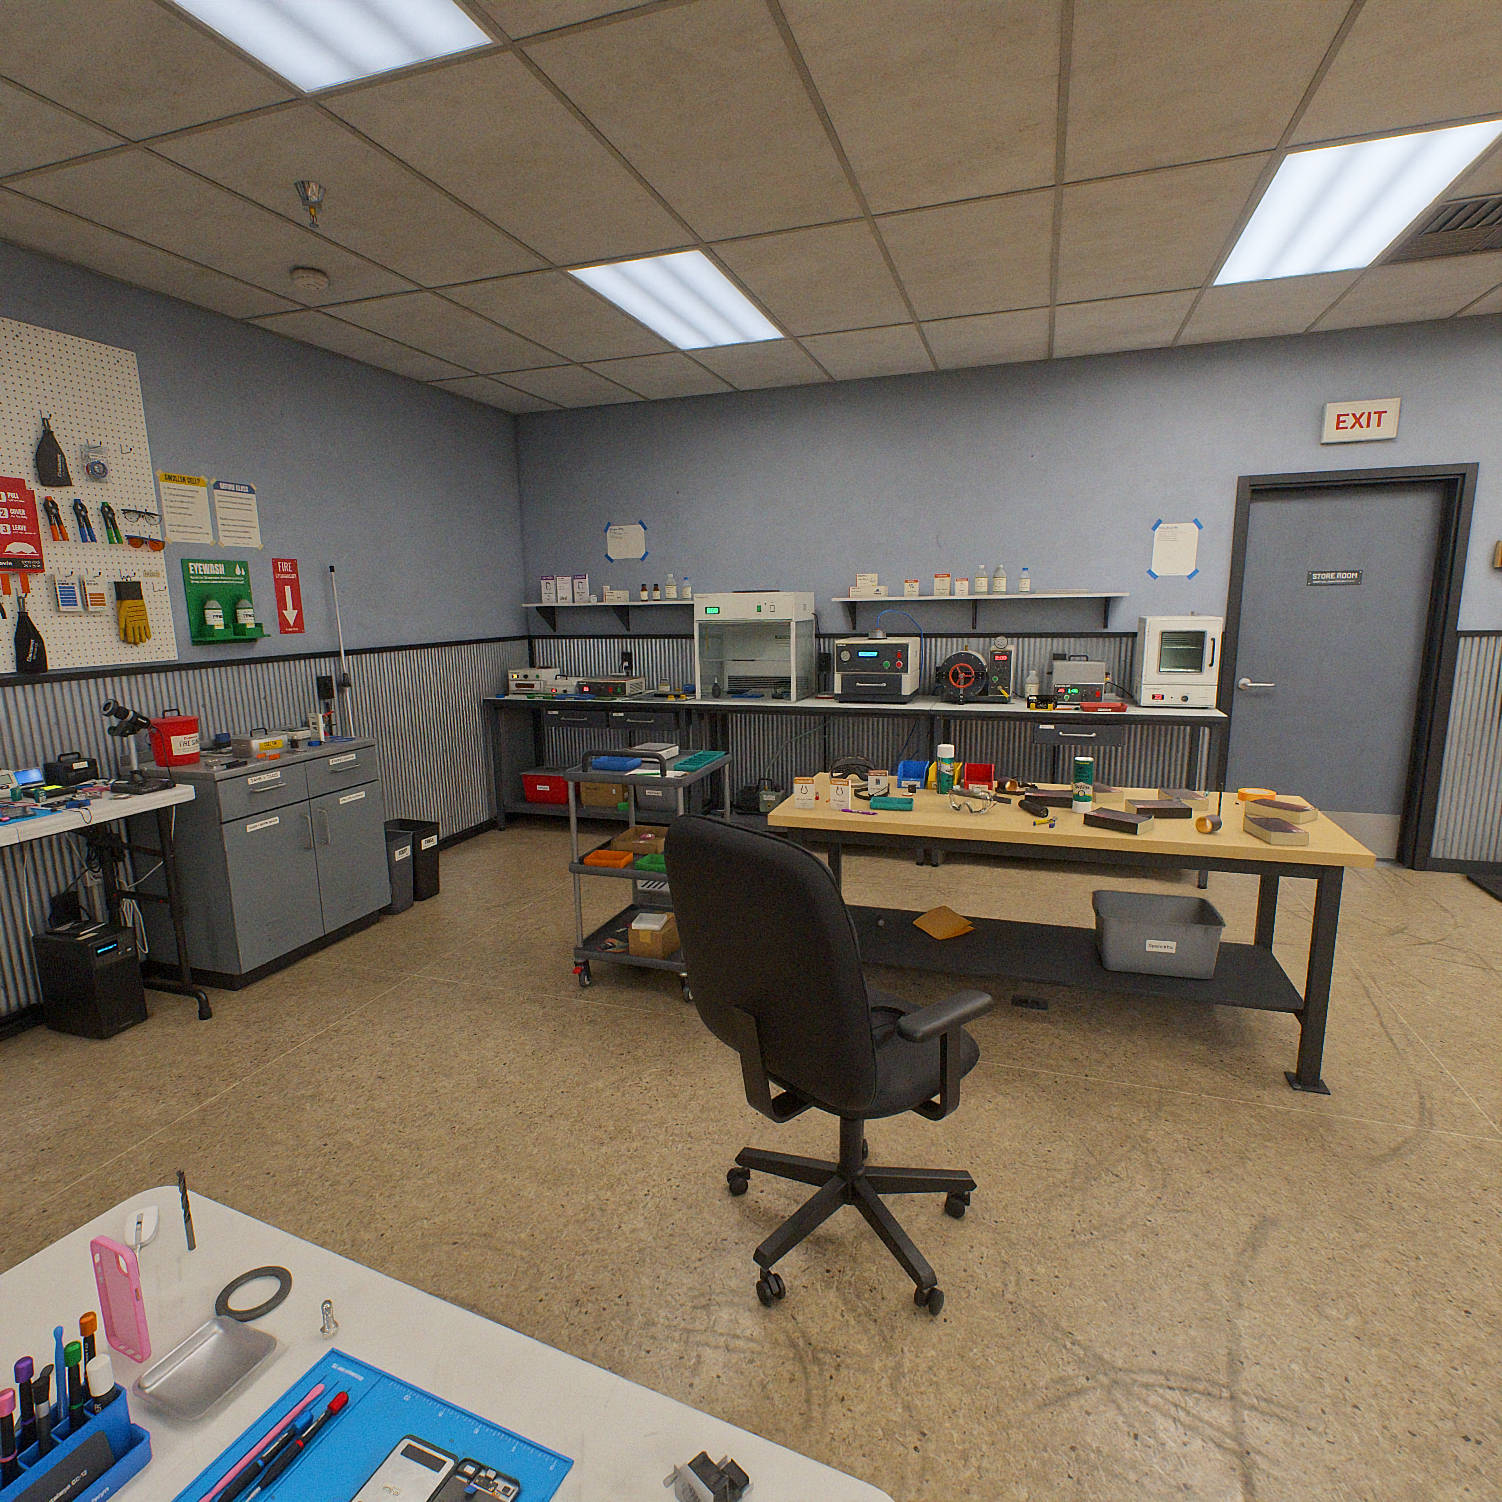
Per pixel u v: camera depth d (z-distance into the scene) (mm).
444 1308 1092
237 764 3312
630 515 5730
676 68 2083
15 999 3090
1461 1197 2132
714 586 5626
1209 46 2037
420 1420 940
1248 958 3024
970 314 3956
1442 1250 1964
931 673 5247
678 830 1764
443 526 5226
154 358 3492
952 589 5139
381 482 4720
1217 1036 2923
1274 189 2768
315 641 4335
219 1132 2493
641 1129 2469
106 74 2064
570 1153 2368
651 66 2073
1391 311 4026
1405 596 4501
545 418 5805
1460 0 1894
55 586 3145
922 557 5162
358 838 3904
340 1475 882
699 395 5410
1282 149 2510
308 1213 2153
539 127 2330
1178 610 4764
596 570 5884
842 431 5183
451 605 5329
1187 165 2594
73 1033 3075
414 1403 960
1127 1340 1743
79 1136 2486
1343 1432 1545
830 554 5340
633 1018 3126
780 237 3070
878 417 5101
